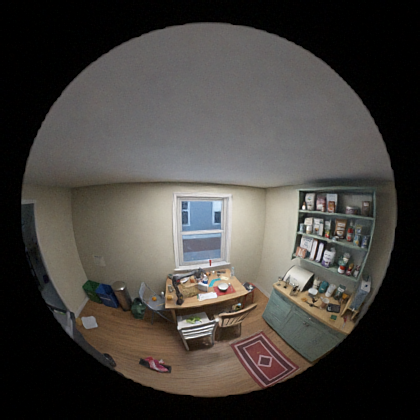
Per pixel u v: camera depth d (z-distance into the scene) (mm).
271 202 2050
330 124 173
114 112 203
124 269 1539
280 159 658
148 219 1637
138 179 1361
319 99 105
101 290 1238
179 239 1863
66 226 970
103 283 1384
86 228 1290
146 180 1477
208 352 723
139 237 1609
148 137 431
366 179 331
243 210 2066
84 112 116
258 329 1069
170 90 188
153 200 1641
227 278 1718
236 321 988
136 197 1562
